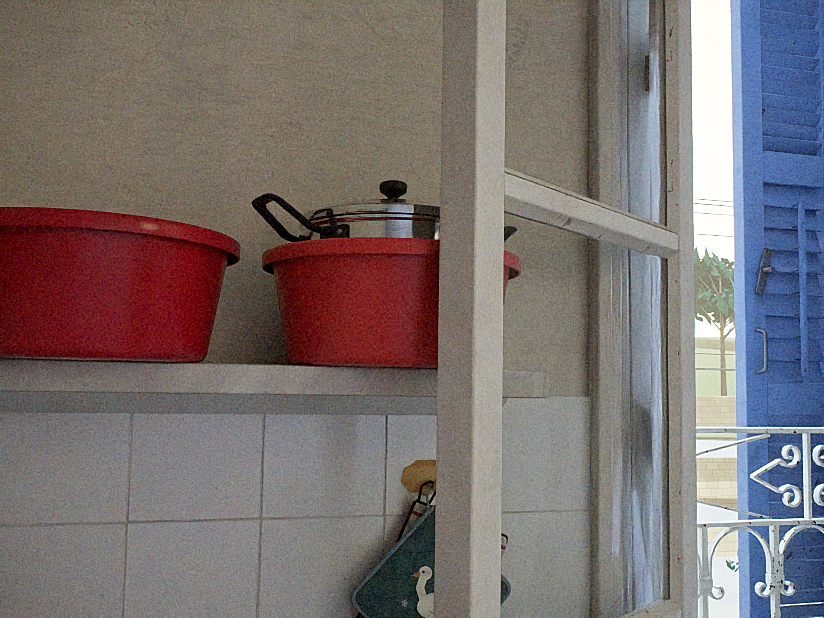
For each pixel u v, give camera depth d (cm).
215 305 80.7
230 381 78.5
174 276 73.0
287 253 79.0
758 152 175.1
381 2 106.7
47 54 95.5
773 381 172.6
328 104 103.9
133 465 93.9
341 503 99.7
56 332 68.2
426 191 106.4
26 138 94.3
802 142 178.8
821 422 175.6
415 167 106.2
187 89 99.4
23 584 90.0
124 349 70.5
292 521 98.1
